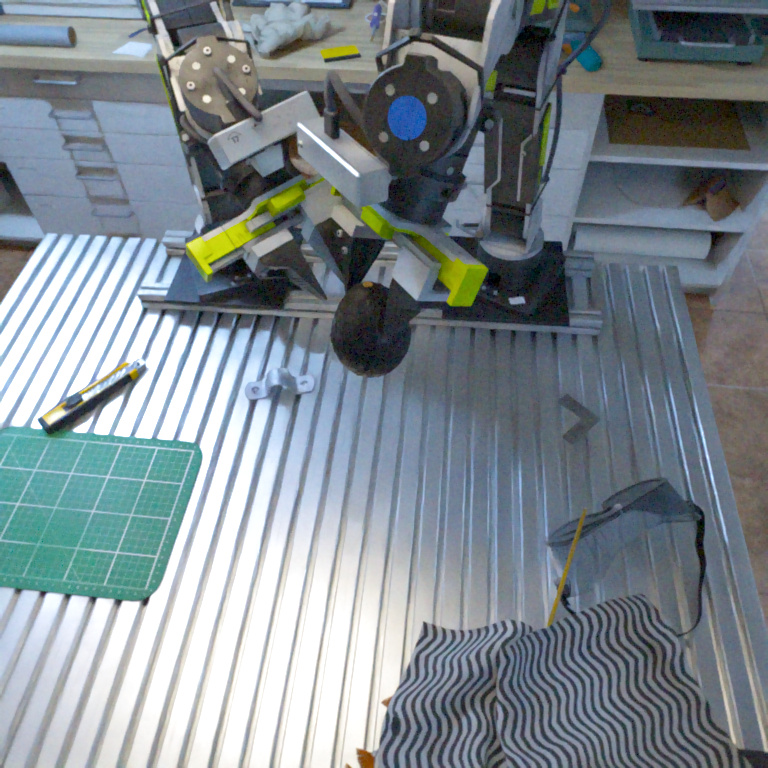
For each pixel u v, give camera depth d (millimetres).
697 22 1681
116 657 731
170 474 870
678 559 787
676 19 1694
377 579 779
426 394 961
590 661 712
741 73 1686
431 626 743
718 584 767
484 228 929
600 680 704
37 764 668
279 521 828
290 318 1043
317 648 732
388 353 583
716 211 2068
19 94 1973
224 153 522
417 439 899
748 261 2430
